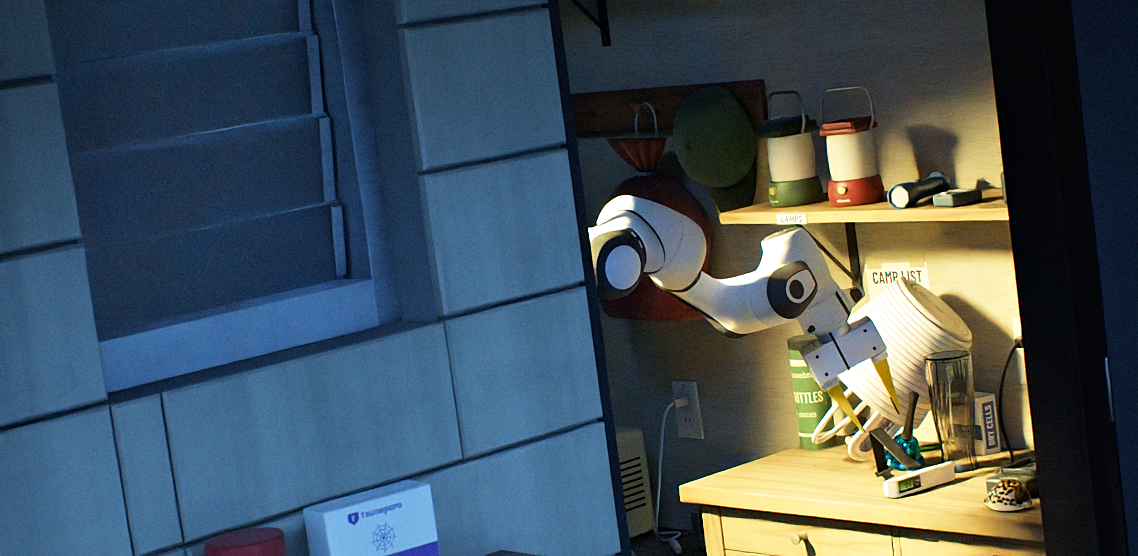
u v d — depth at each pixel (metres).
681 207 4.625
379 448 2.398
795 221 4.207
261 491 2.304
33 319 2.141
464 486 2.471
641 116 4.782
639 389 4.962
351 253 2.505
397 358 2.413
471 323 2.477
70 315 2.165
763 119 4.534
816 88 4.442
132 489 2.209
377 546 2.262
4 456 2.122
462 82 2.467
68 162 2.164
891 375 4.152
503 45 2.503
